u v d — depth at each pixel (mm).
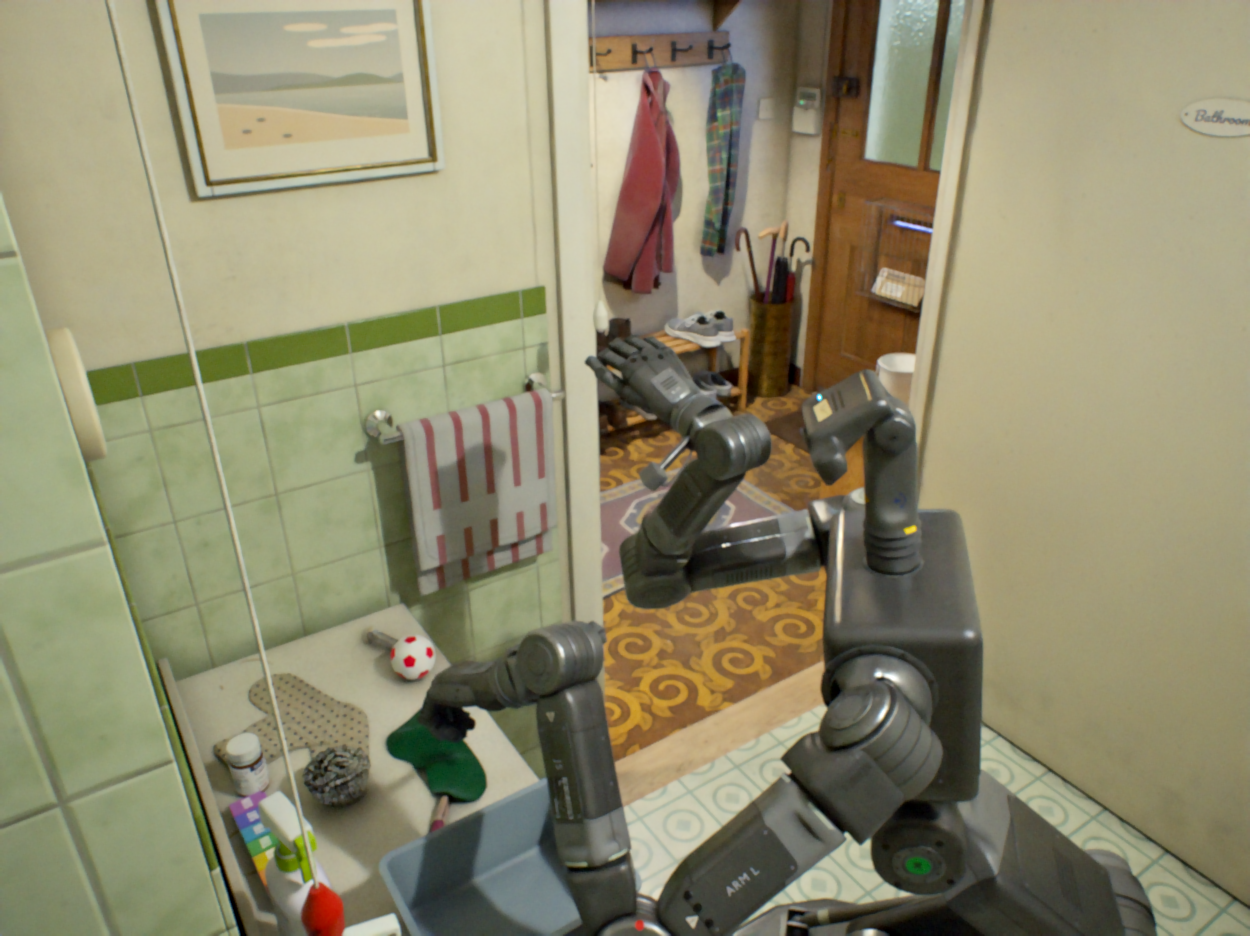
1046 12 1860
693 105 3919
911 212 3663
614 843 927
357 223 1400
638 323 4191
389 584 1667
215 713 1419
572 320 1656
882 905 1596
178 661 1501
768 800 943
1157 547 1954
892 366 3040
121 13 1146
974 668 994
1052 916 1190
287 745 1348
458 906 1110
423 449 1503
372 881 1146
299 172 1306
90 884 555
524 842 1169
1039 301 2037
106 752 529
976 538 2355
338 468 1528
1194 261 1746
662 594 1330
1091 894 1284
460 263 1516
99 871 555
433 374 1558
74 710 510
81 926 562
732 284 4409
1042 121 1925
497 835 1140
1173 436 1865
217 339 1352
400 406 1547
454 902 1115
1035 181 1973
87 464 1017
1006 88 1973
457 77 1400
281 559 1533
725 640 2844
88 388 719
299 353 1420
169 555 1427
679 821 2227
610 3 3546
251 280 1348
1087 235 1907
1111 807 2221
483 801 1257
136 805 552
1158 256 1799
